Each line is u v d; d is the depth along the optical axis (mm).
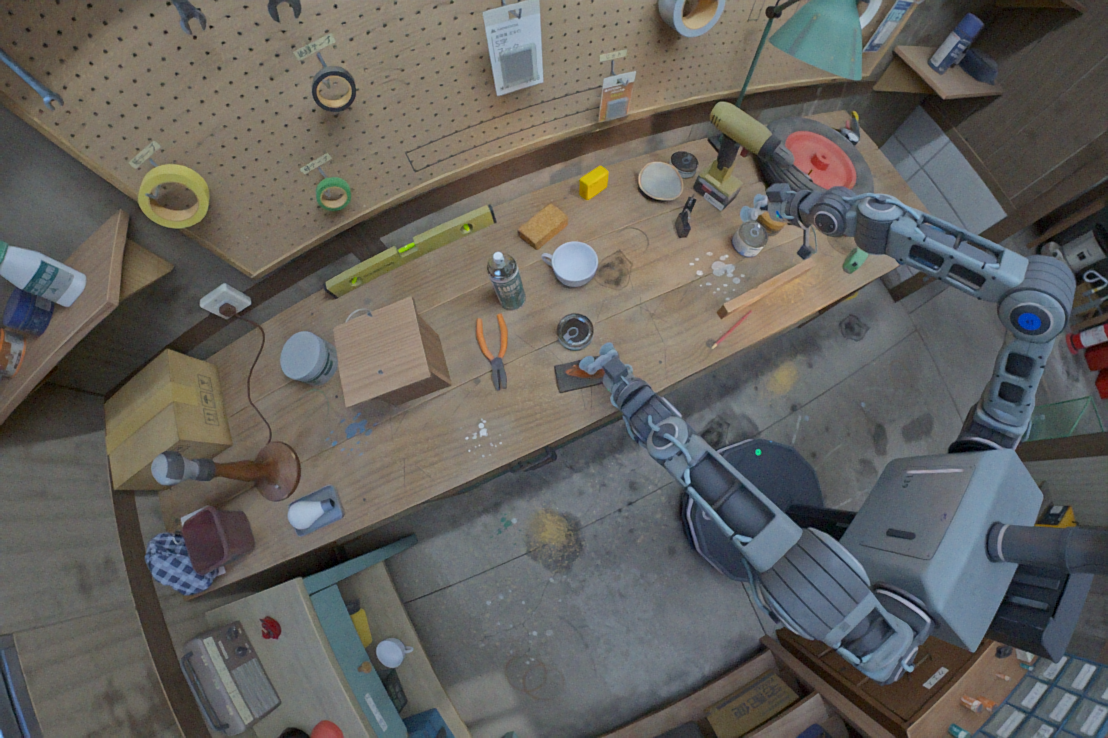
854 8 309
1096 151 551
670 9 449
